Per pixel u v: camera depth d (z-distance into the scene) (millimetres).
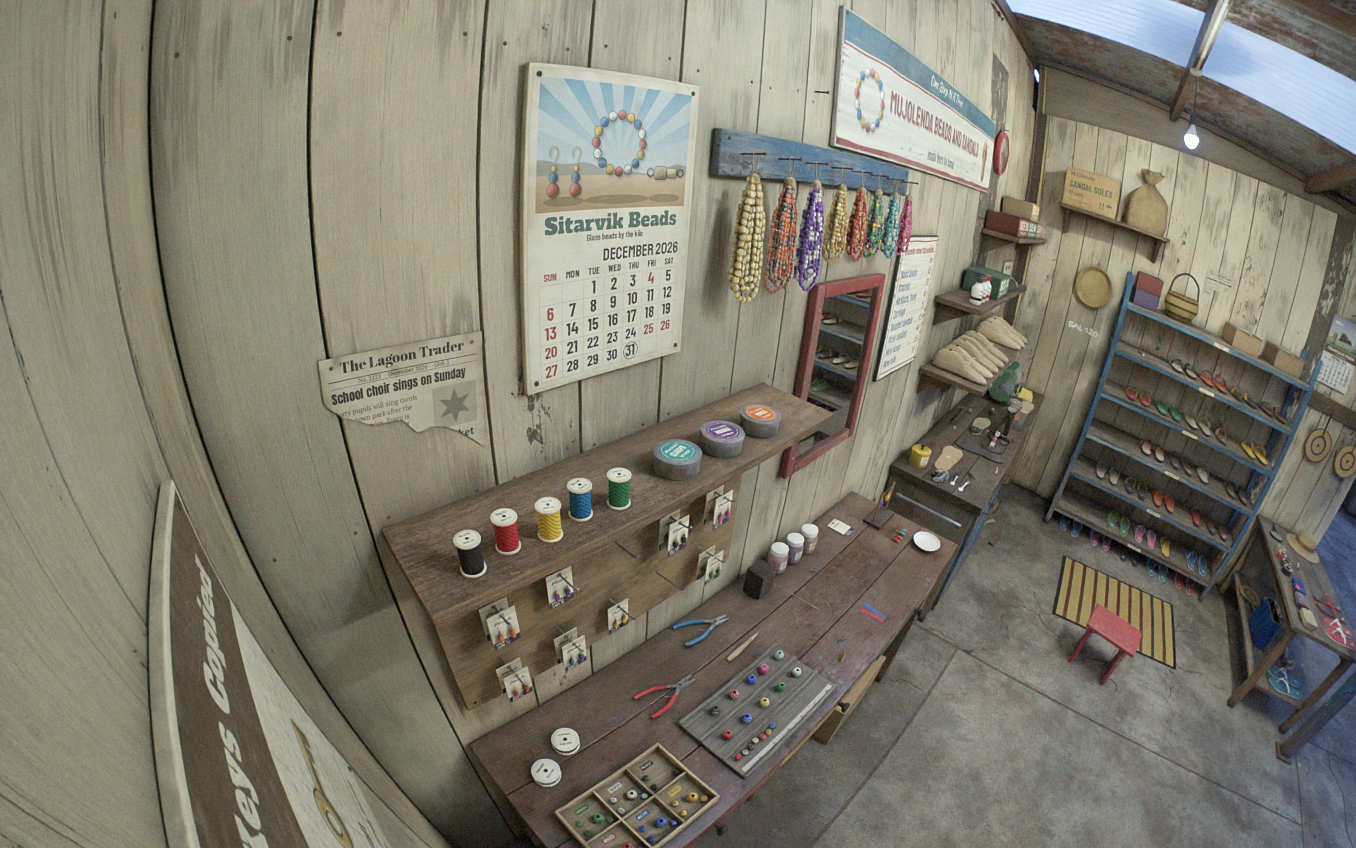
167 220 327
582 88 601
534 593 875
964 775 1445
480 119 543
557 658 941
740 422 965
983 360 2034
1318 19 378
